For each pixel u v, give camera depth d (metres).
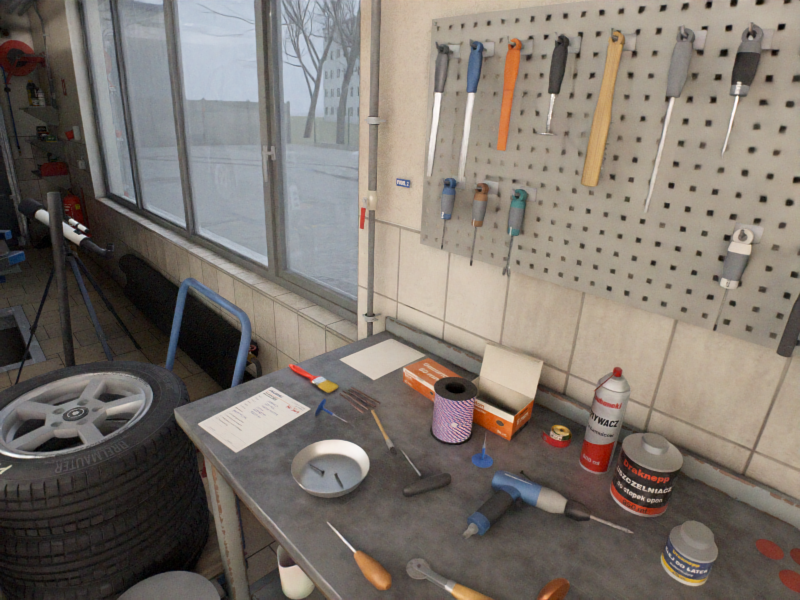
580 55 0.920
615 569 0.743
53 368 2.862
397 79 1.307
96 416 1.288
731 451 0.908
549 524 0.829
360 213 1.558
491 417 1.066
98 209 4.210
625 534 0.811
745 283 0.810
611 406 0.895
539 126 1.019
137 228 3.430
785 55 0.694
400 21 1.250
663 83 0.828
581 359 1.104
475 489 0.904
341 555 0.753
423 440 1.037
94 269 4.628
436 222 1.299
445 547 0.776
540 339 1.172
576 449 1.026
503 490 0.859
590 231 0.994
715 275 0.862
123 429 1.220
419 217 1.372
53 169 4.723
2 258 2.734
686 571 0.711
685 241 0.866
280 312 2.114
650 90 0.846
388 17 1.276
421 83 1.250
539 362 1.067
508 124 1.022
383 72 1.338
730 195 0.796
